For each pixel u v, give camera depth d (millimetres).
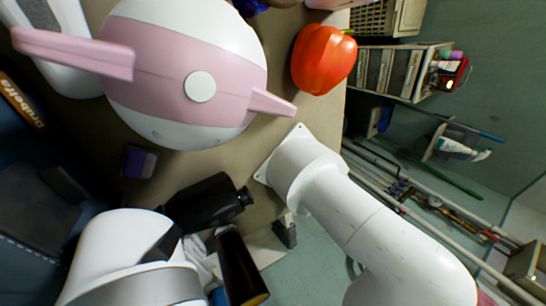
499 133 729
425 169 1081
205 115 85
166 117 79
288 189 232
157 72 66
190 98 76
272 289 687
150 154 179
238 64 83
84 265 69
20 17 71
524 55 560
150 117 78
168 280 76
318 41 159
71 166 123
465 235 683
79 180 130
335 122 324
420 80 746
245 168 271
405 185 951
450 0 696
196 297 81
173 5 64
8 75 90
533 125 608
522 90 603
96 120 143
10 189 72
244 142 246
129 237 89
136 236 92
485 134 682
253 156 266
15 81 94
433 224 767
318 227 907
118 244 82
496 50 631
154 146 185
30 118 98
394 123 1306
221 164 245
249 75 91
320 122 303
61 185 98
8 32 90
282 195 250
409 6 682
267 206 351
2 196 68
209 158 230
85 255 73
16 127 89
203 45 70
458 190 887
